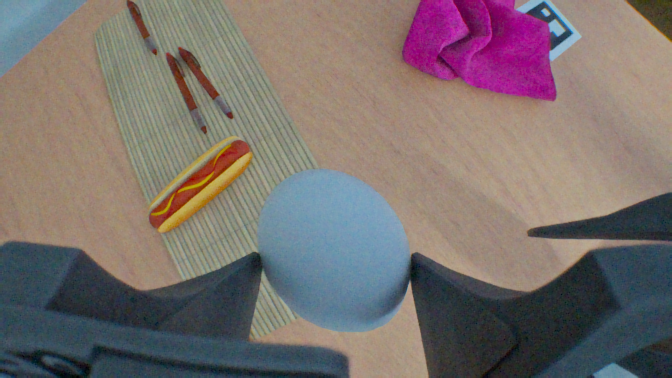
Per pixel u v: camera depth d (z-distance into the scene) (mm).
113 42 456
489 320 74
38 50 469
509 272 388
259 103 428
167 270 403
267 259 137
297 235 128
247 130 423
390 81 432
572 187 401
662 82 422
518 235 395
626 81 424
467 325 87
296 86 435
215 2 458
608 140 410
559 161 408
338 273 125
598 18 443
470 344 84
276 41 447
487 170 409
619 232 94
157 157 422
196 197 381
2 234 418
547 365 51
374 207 137
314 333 386
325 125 425
